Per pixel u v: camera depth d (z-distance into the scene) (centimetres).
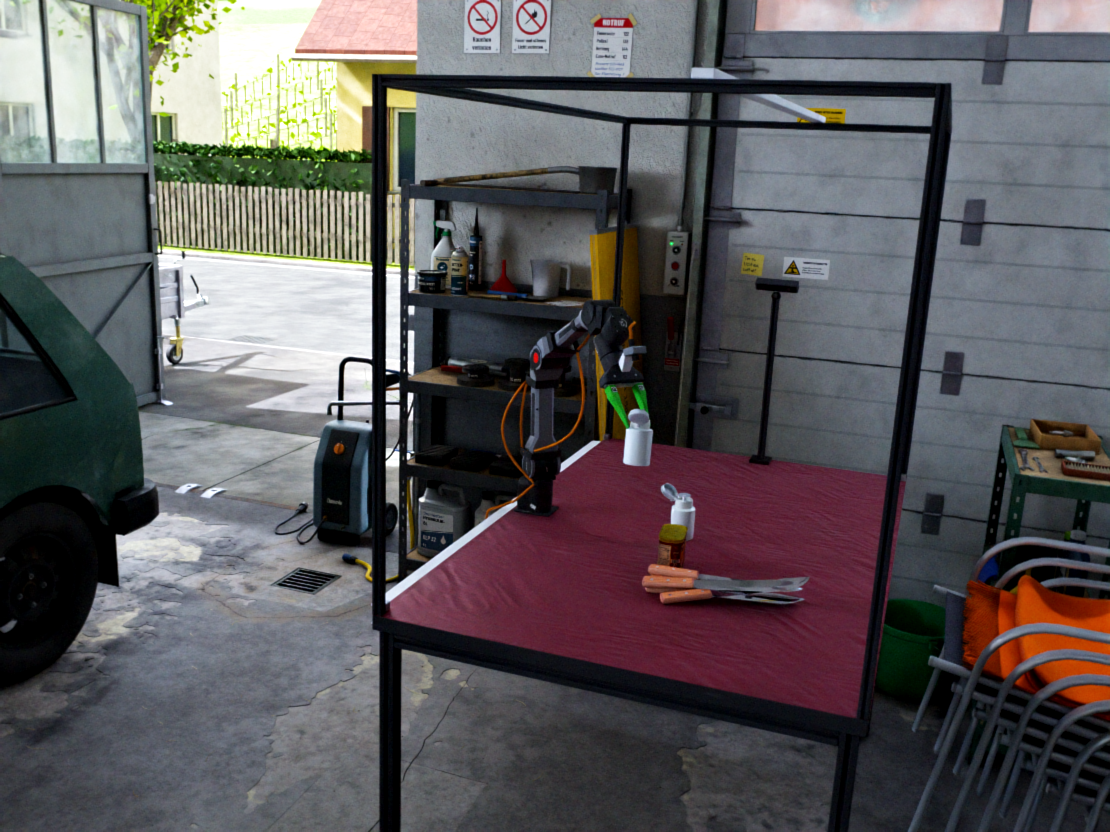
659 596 217.1
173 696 331.9
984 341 353.6
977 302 351.6
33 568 337.6
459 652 199.5
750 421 387.5
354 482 456.7
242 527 481.0
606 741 317.0
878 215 356.4
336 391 758.1
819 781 301.0
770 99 206.5
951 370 358.5
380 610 201.8
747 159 367.2
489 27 394.4
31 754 297.2
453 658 199.4
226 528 478.9
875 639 168.0
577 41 384.5
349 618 392.6
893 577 381.9
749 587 213.2
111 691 333.2
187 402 707.1
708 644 196.3
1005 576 266.0
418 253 425.7
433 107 409.4
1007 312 349.1
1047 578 323.2
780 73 357.2
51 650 344.2
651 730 324.2
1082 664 233.8
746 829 278.0
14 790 280.5
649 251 392.3
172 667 350.2
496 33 393.9
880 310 363.0
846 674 186.9
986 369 355.3
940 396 362.4
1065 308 342.7
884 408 369.8
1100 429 347.1
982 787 279.4
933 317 357.5
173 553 447.5
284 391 751.0
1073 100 328.8
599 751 311.5
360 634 380.1
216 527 480.0
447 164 412.6
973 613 251.6
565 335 241.4
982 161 341.6
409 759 303.2
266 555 449.4
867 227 358.4
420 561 418.9
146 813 273.5
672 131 379.7
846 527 263.7
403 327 398.0
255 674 348.0
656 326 398.0
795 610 213.0
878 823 282.5
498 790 290.2
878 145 351.5
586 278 403.6
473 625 200.1
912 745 321.7
